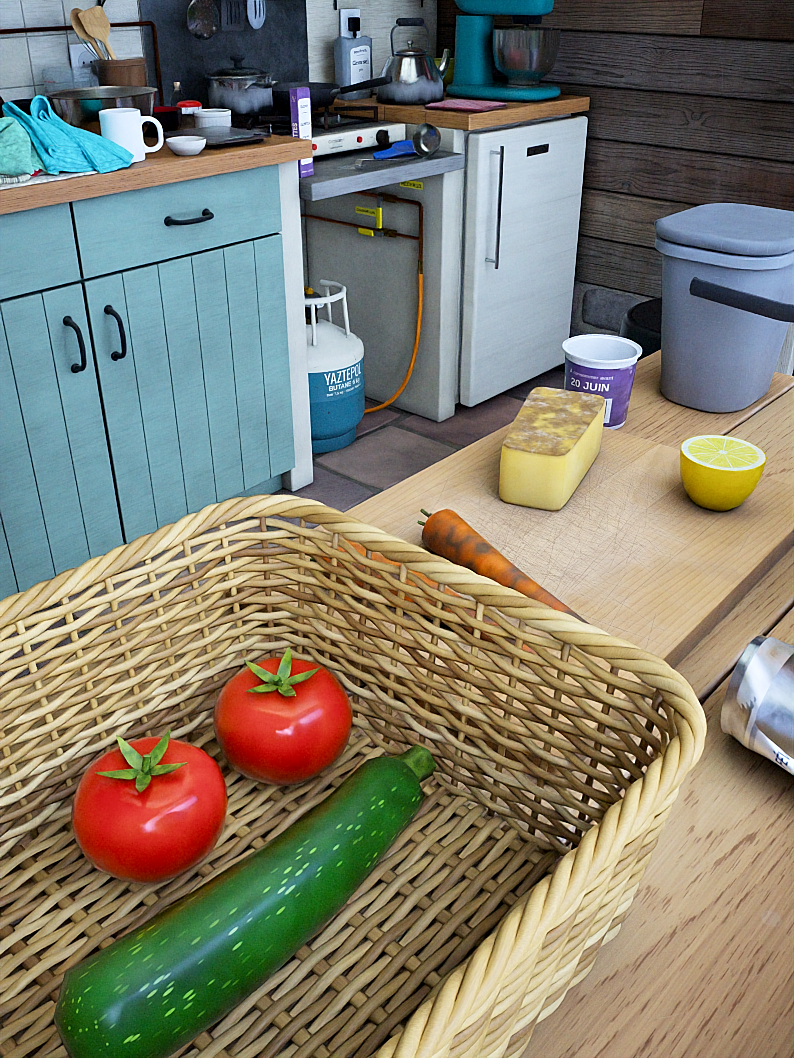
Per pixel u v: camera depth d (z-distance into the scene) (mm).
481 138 2629
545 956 305
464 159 2698
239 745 444
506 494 686
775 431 845
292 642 519
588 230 3142
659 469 737
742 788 476
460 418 3059
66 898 414
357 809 408
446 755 463
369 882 420
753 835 450
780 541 645
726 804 467
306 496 2613
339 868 387
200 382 2231
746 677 477
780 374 964
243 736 443
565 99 2890
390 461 2794
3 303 1810
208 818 404
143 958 336
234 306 2230
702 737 338
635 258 3068
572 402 736
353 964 393
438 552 616
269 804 463
